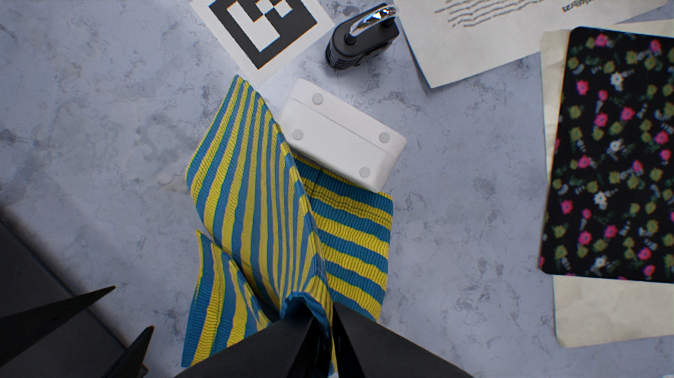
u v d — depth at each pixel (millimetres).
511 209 408
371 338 107
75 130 367
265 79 378
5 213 366
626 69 407
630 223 418
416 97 392
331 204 387
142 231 378
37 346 341
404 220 399
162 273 382
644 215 419
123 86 368
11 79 359
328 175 388
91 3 361
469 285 410
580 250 415
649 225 420
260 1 373
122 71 367
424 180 399
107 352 347
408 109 392
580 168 409
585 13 401
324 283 138
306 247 168
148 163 374
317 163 388
